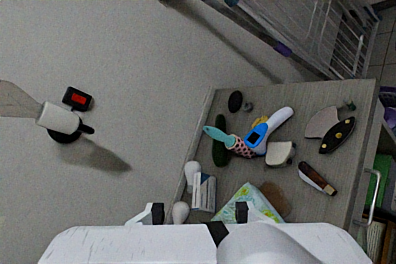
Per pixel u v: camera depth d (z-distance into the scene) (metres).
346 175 0.586
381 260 1.001
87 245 0.171
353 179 0.574
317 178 0.613
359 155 0.581
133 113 0.797
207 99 0.967
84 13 0.681
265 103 0.809
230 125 0.880
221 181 0.827
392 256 1.099
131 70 0.780
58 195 0.681
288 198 0.661
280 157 0.674
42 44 0.626
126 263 0.157
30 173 0.635
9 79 0.591
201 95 0.968
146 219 0.220
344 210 0.566
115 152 0.771
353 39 1.628
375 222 1.141
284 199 0.667
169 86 0.872
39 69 0.627
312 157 0.653
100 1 0.704
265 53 1.193
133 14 0.768
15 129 0.607
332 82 0.681
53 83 0.650
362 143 0.586
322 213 0.595
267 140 0.759
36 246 0.657
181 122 0.918
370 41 1.530
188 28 0.901
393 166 0.997
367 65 1.488
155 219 0.227
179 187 0.919
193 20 0.912
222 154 0.809
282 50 0.899
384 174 0.962
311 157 0.655
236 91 0.890
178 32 0.876
